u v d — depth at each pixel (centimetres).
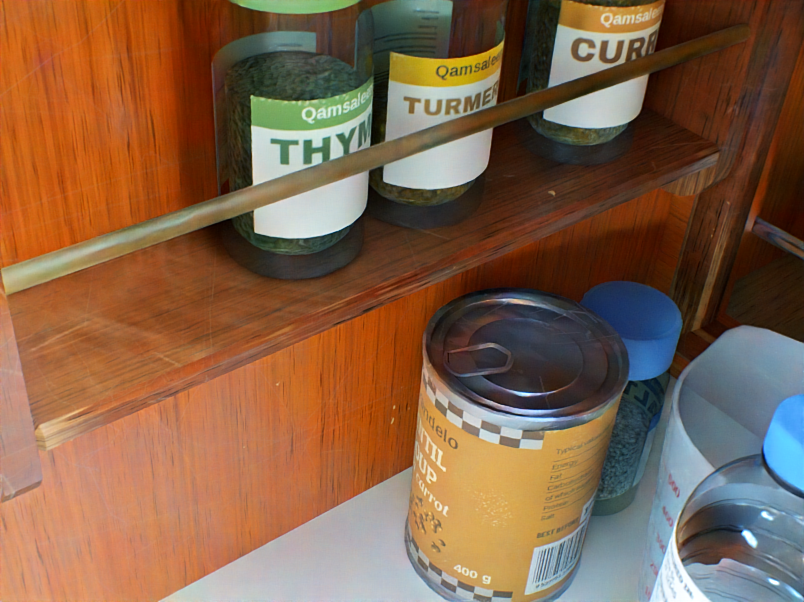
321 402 42.5
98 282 30.6
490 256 33.6
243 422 40.2
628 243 50.8
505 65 38.7
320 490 45.7
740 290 59.6
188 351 28.4
